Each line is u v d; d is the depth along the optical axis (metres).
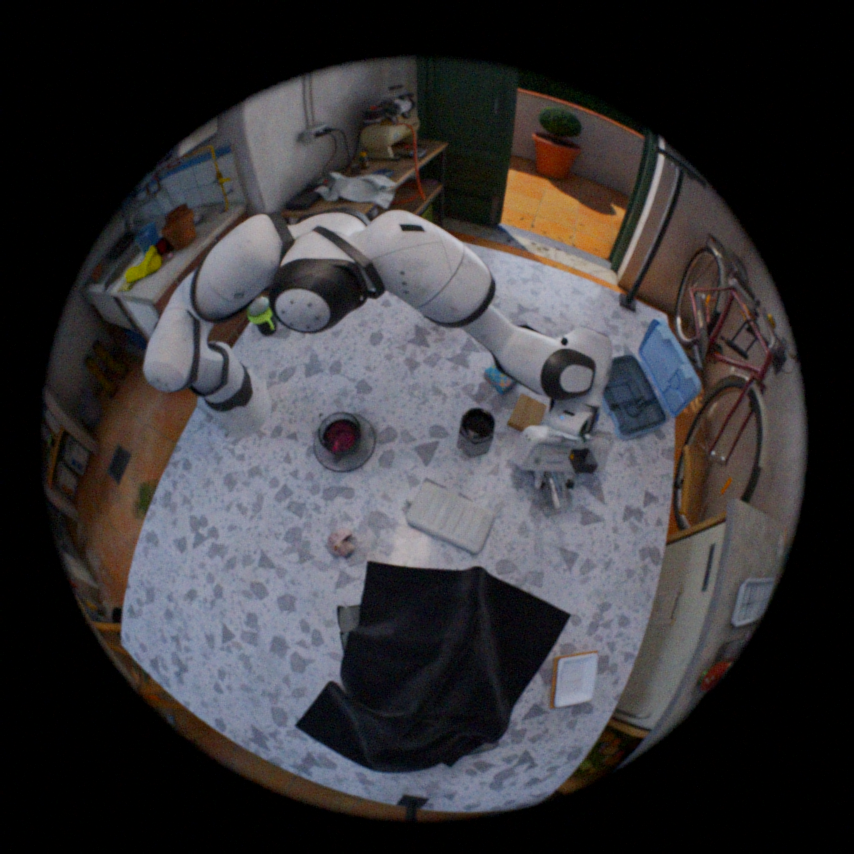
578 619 0.658
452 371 0.898
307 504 0.765
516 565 0.712
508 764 0.513
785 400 0.845
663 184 1.217
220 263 0.394
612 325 0.974
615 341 0.948
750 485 0.771
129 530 1.433
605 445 0.683
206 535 0.730
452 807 0.440
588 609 0.666
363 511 0.760
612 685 0.583
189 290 0.436
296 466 0.800
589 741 0.518
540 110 2.275
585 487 0.777
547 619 0.659
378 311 0.981
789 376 0.793
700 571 0.663
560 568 0.706
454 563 0.716
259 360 0.921
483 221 2.334
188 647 0.611
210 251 0.413
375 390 0.877
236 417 0.770
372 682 0.568
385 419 0.846
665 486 0.771
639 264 1.847
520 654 0.631
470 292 0.434
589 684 0.559
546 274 1.055
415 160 1.368
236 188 1.061
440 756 0.492
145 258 1.002
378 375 0.894
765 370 0.769
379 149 1.364
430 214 2.026
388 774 0.507
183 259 1.012
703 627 0.510
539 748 0.528
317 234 0.400
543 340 0.582
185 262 1.011
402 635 0.602
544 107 2.204
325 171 1.385
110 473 1.561
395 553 0.725
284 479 0.788
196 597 0.667
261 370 0.907
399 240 0.382
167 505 0.755
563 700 0.552
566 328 0.961
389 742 0.484
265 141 0.914
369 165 1.435
